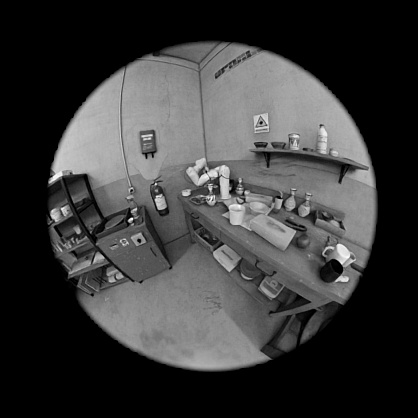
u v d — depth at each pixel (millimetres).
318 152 314
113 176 716
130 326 278
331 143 256
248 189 1010
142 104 571
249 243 412
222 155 1154
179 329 402
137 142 762
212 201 768
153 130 794
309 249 292
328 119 188
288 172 621
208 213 694
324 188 410
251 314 510
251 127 702
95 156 488
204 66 524
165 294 727
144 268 783
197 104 963
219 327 437
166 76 485
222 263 919
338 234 267
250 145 805
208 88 758
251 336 311
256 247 384
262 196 751
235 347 242
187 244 1463
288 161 588
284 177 666
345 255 118
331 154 254
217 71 497
